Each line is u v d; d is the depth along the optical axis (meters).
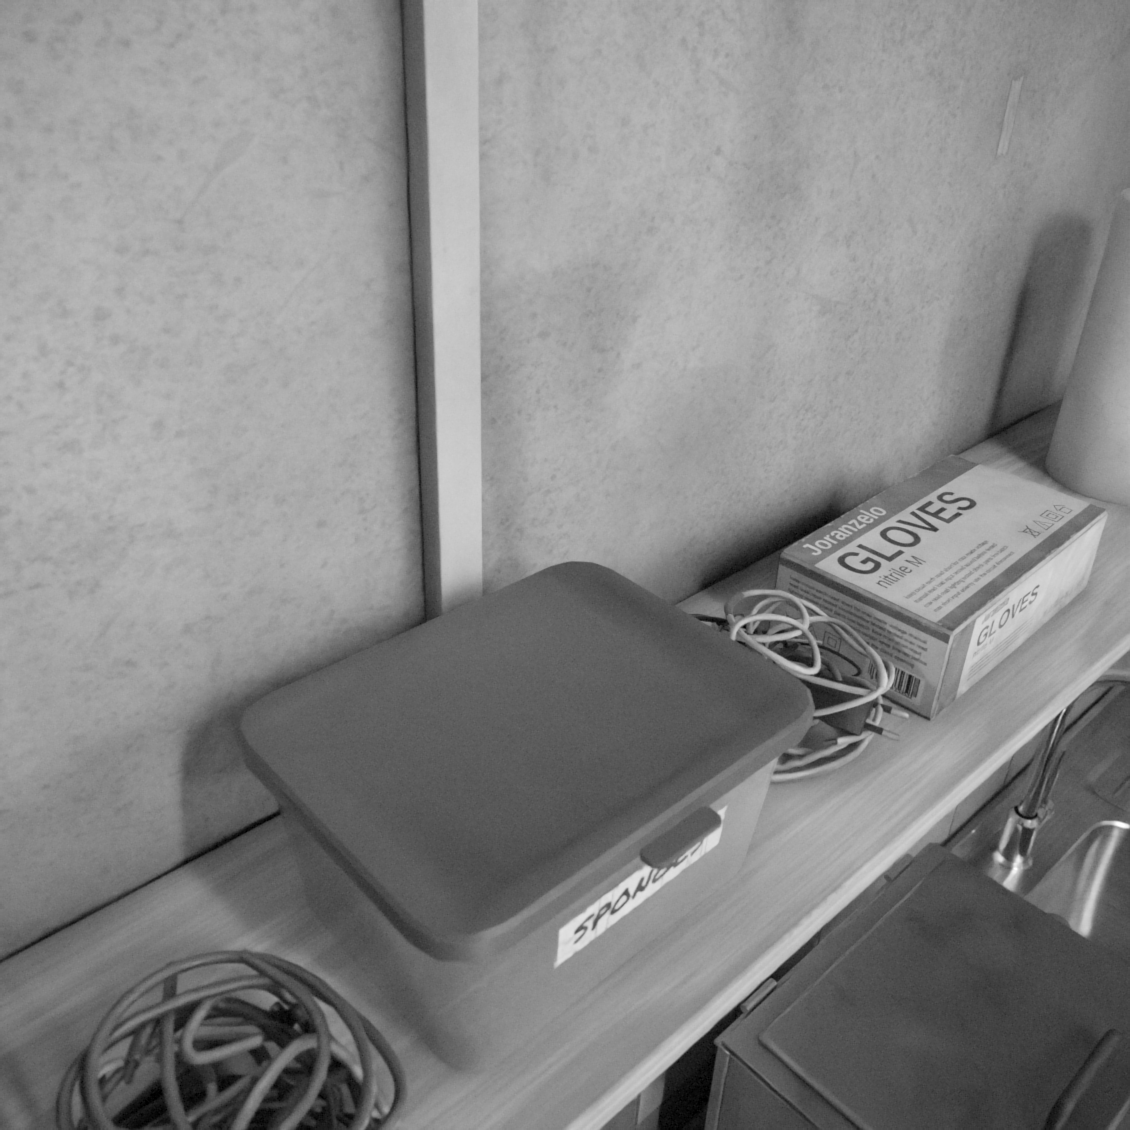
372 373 0.486
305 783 0.420
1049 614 0.712
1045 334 0.986
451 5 0.421
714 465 0.701
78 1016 0.445
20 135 0.352
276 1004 0.406
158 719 0.479
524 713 0.464
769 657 0.554
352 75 0.423
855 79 0.644
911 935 0.964
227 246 0.415
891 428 0.851
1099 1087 0.842
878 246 0.733
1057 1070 0.853
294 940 0.480
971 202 0.797
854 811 0.560
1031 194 0.858
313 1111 0.385
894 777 0.583
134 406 0.415
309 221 0.435
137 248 0.392
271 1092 0.399
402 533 0.536
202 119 0.390
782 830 0.547
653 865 0.400
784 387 0.722
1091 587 0.758
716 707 0.471
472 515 0.541
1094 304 0.848
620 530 0.659
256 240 0.422
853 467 0.833
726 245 0.622
